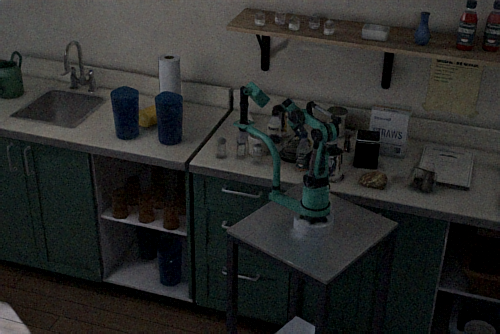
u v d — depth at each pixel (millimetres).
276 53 3459
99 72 3759
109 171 3542
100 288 3824
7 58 3953
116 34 3676
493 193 3010
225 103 3618
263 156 3226
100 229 3559
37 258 3757
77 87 3774
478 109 3286
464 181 3047
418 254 3054
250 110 3593
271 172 3110
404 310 3211
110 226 3658
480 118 3303
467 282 3165
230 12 3432
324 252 2581
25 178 3523
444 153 3248
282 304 3399
